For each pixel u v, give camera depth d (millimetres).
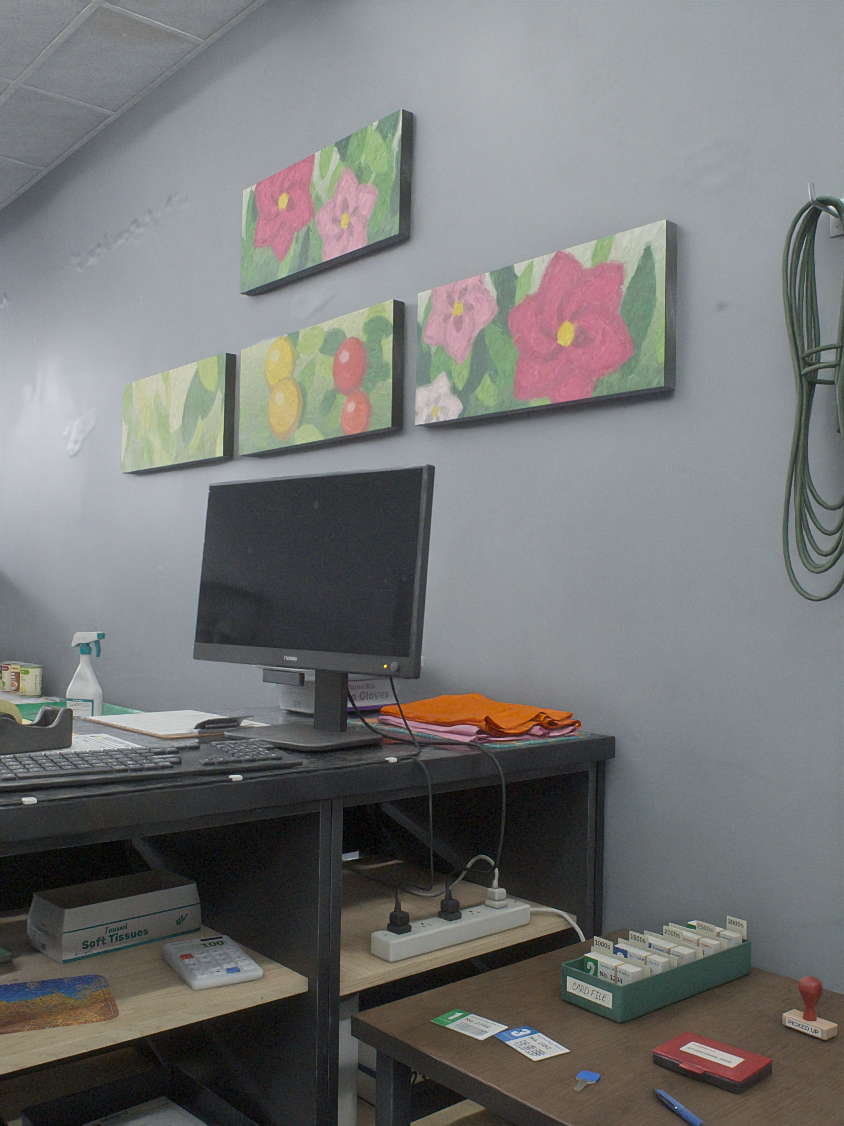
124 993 1329
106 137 3509
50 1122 1499
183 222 3057
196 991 1343
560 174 1928
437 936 1577
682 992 1415
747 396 1617
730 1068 1170
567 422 1899
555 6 1949
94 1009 1269
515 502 1992
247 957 1434
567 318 1860
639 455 1773
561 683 1891
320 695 1695
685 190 1715
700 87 1697
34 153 3745
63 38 2939
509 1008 1383
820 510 1520
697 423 1686
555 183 1937
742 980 1493
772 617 1574
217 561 1766
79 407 3595
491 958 1917
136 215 3304
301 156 2591
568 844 1786
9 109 3394
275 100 2694
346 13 2465
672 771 1702
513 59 2031
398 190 2237
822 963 1492
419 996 1420
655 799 1726
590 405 1858
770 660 1574
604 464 1830
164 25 2873
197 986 1345
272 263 2612
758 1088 1155
